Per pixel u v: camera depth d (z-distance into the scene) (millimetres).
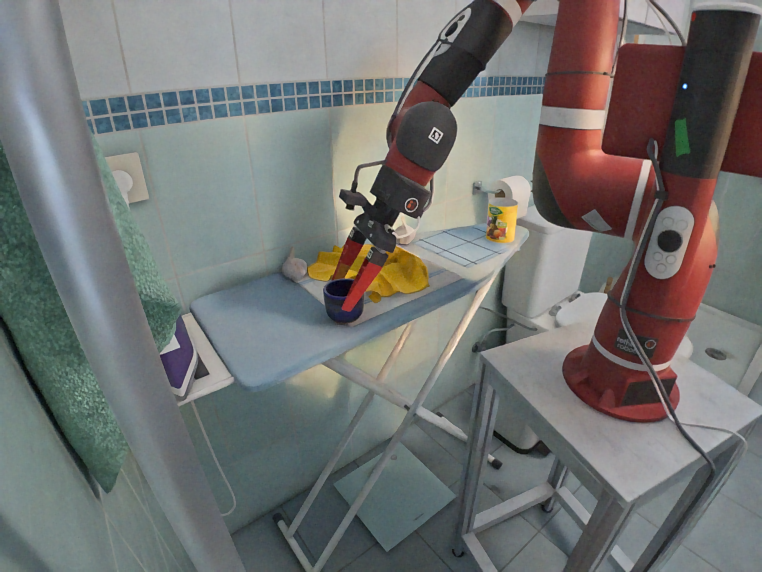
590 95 615
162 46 662
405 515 1262
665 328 600
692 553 1112
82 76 606
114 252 116
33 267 276
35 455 255
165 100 699
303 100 860
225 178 822
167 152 734
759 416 639
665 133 553
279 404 1147
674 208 539
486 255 1003
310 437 1282
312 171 940
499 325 1774
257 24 743
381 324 747
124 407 133
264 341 704
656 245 569
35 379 309
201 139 764
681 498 794
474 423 900
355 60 898
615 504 542
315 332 727
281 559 1158
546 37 1267
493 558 1153
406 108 735
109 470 357
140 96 671
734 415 641
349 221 1061
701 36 450
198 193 799
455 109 1141
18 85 85
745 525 1168
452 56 714
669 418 628
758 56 455
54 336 296
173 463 152
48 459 279
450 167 1217
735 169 521
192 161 769
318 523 1263
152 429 141
